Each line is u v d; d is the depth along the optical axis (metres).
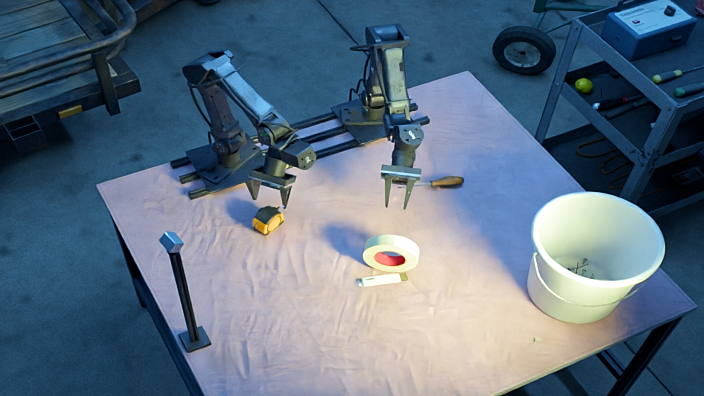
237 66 3.899
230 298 2.288
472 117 2.738
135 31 4.041
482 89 2.821
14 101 3.097
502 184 2.560
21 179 3.448
